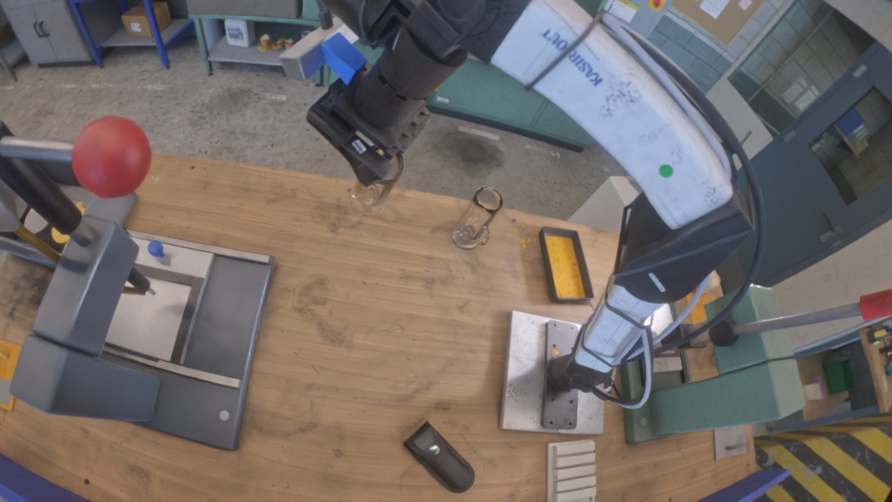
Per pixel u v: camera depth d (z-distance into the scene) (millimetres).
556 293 620
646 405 541
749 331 347
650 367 301
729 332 375
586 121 197
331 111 297
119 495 282
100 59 1663
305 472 394
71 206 210
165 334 396
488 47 184
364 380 486
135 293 363
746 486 457
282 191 612
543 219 745
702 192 176
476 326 577
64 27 1321
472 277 624
